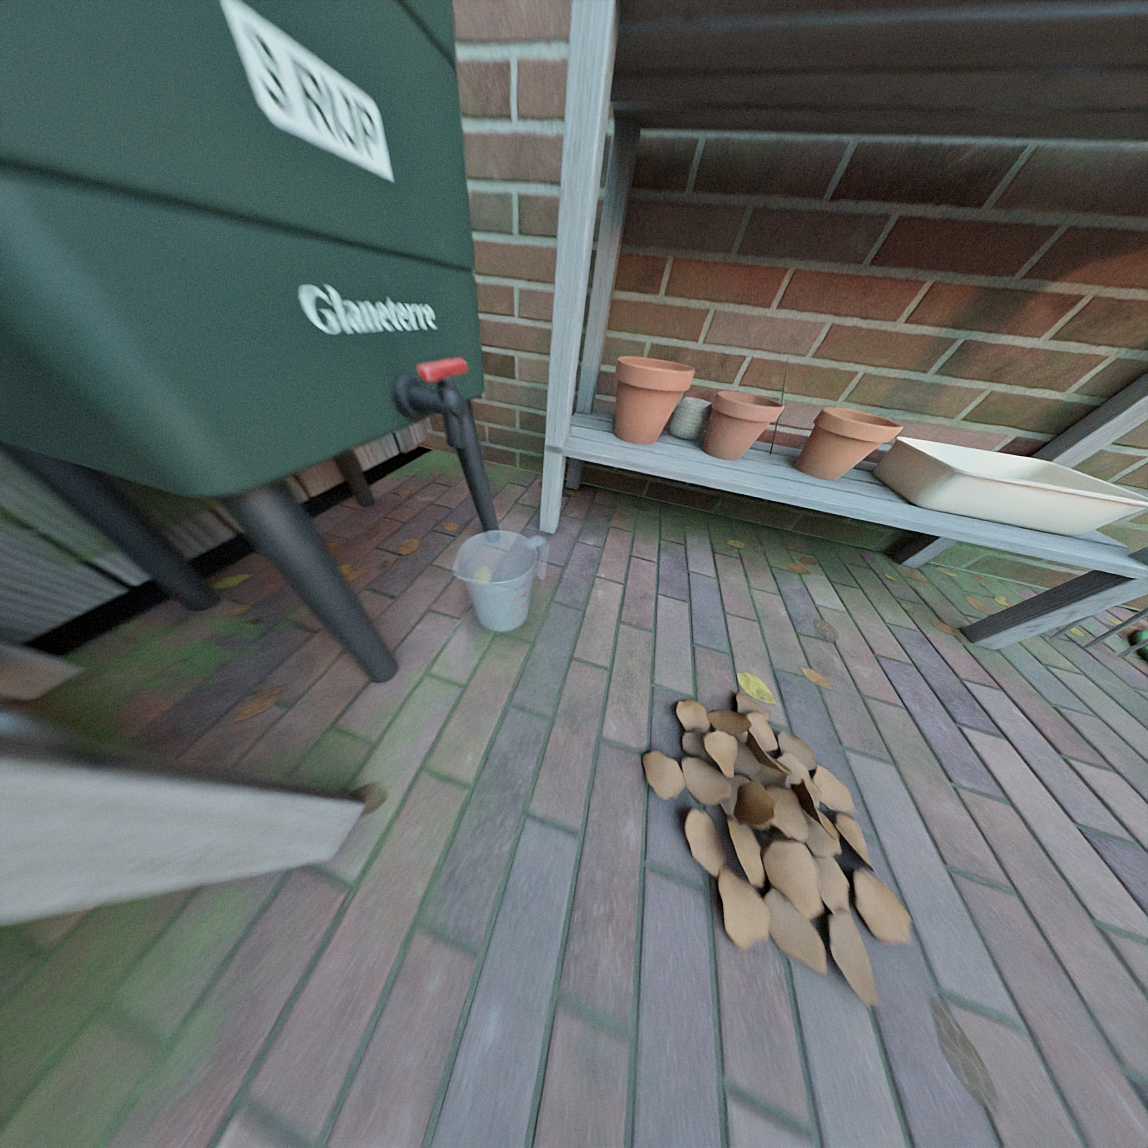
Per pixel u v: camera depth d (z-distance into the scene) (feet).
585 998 0.753
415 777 1.067
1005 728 1.404
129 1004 0.691
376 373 0.817
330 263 0.637
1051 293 1.400
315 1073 0.650
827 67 0.959
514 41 1.373
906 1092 0.697
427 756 1.118
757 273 1.635
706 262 1.664
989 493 1.391
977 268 1.414
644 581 1.940
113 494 1.067
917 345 1.638
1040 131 1.114
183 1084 0.628
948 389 1.718
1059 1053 0.756
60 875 0.354
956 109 1.072
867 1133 0.657
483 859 0.918
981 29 0.791
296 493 1.968
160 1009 0.688
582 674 1.411
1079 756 1.338
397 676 1.320
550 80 1.415
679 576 2.011
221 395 0.532
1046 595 1.558
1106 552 1.356
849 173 1.346
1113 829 1.139
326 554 0.885
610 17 0.803
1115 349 1.453
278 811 0.640
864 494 1.615
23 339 0.389
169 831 0.451
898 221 1.392
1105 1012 0.811
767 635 1.700
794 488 1.574
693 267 1.693
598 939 0.825
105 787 0.370
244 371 0.553
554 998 0.755
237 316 0.523
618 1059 0.692
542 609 1.683
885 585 2.160
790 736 1.254
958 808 1.142
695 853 0.952
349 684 1.276
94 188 0.374
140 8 0.365
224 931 0.775
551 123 1.500
